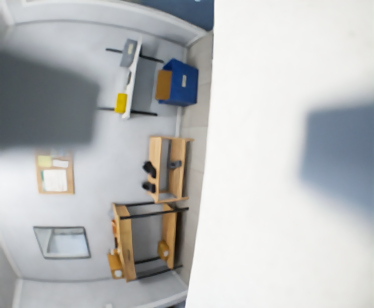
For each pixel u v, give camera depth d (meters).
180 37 1.557
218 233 0.101
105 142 1.447
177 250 1.931
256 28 0.071
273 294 0.057
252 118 0.081
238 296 0.077
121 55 1.374
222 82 0.100
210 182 0.110
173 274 1.889
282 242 0.061
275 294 0.056
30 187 1.027
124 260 1.348
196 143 1.627
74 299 1.002
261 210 0.075
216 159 0.106
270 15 0.060
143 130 1.652
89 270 1.415
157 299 1.389
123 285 1.514
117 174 1.555
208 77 1.463
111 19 1.119
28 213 1.006
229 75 0.094
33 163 1.039
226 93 0.097
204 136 1.520
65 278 1.214
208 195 0.112
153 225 1.862
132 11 1.046
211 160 0.110
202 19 1.208
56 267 1.160
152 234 1.869
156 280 1.727
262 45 0.070
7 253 0.729
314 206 0.051
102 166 1.458
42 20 0.721
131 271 1.404
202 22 1.259
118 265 1.342
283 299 0.051
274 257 0.063
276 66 0.065
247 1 0.071
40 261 1.037
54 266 1.145
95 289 1.298
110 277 1.578
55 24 0.851
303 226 0.054
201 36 1.482
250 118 0.082
